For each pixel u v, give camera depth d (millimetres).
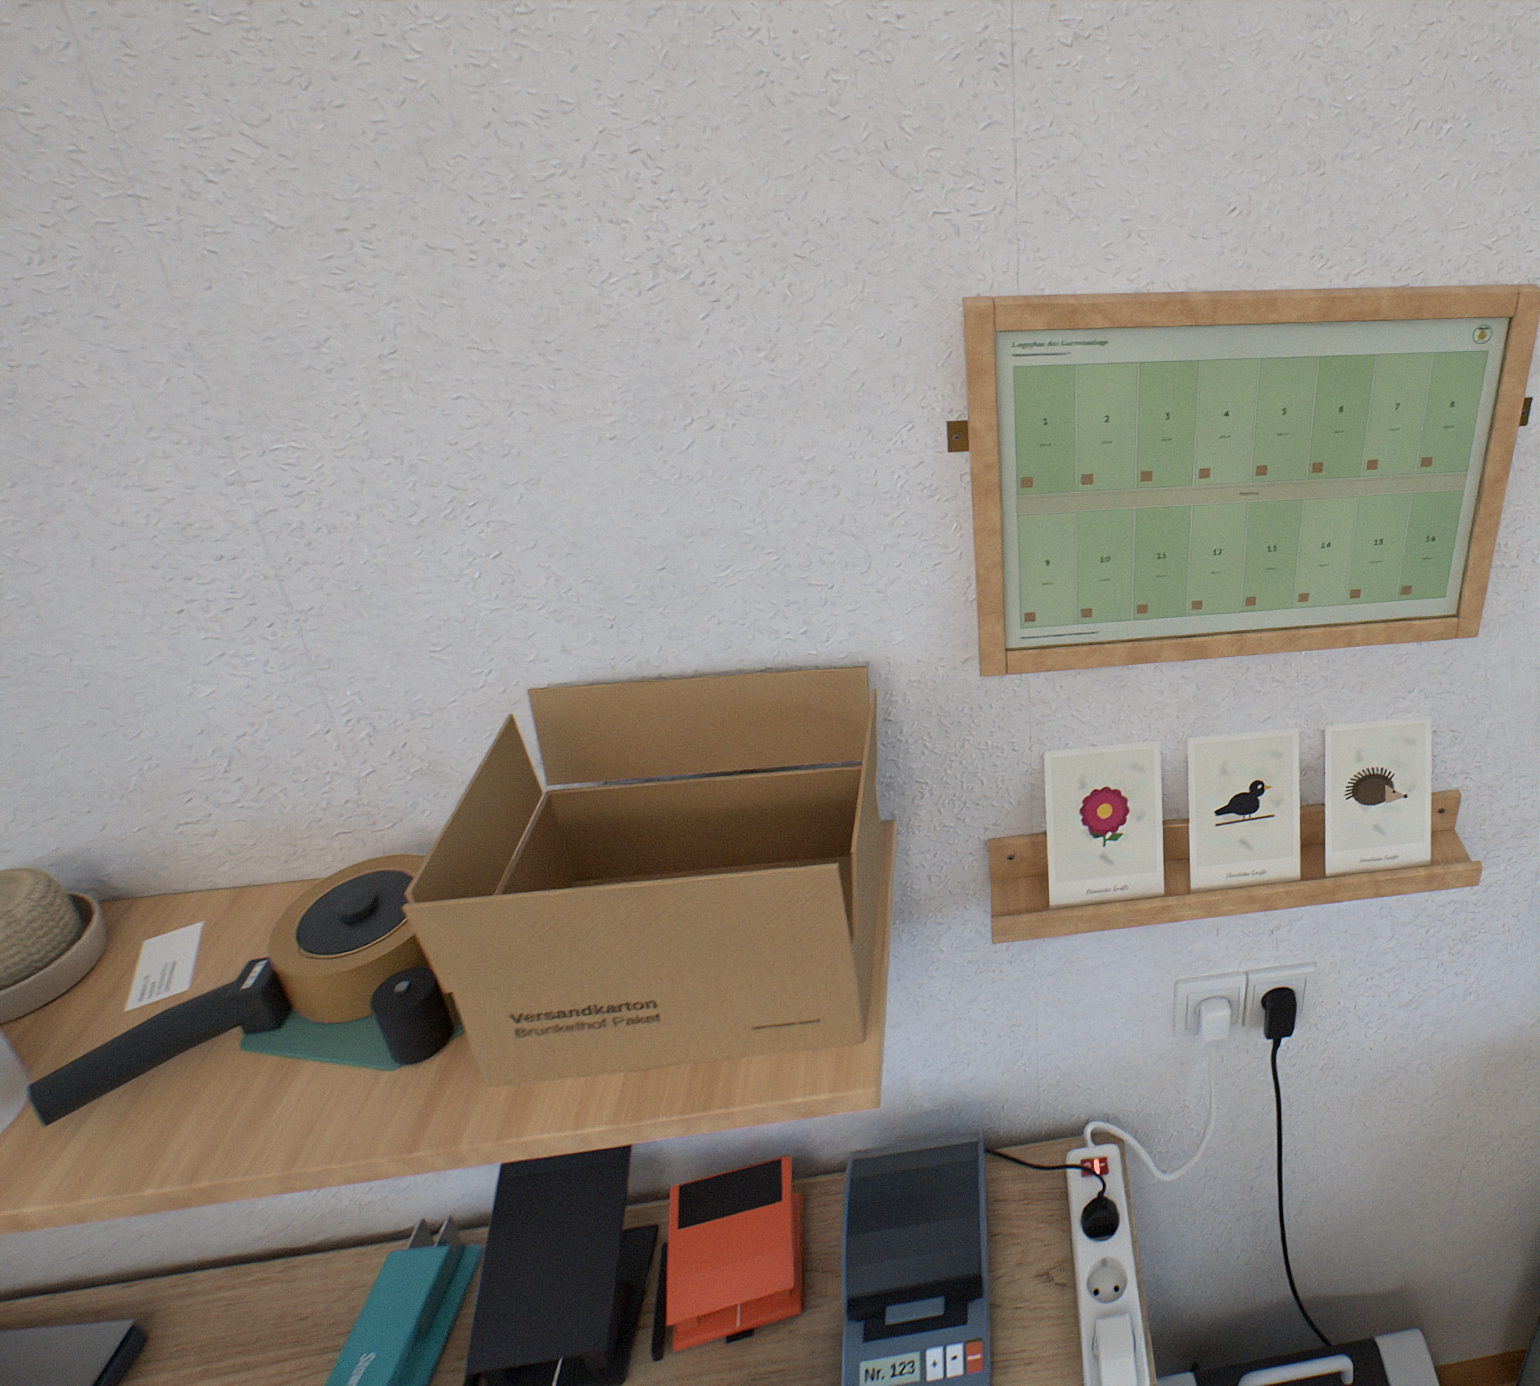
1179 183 761
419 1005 733
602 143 688
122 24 619
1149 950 1096
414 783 869
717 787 869
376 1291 967
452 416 747
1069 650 897
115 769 820
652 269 727
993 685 922
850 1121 1133
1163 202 765
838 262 745
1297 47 734
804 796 886
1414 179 788
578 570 812
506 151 681
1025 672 899
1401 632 948
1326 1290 1438
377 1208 1071
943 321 776
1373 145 772
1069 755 966
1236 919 1098
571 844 872
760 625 859
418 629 811
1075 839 976
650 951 697
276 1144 701
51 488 723
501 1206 974
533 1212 974
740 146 702
